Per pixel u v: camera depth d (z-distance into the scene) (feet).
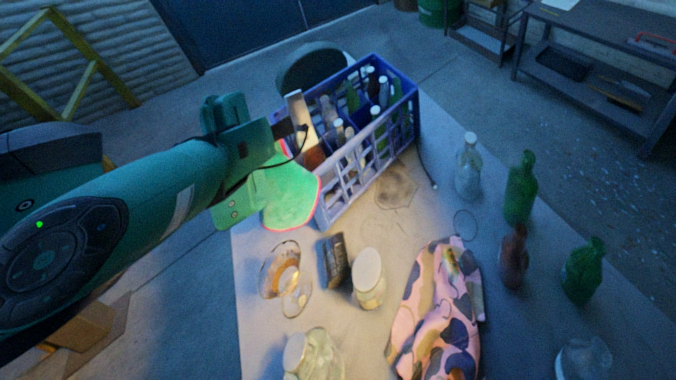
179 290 4.224
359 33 10.192
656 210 4.790
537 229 2.437
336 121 2.796
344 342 1.956
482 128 6.224
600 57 7.322
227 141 1.147
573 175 5.280
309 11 10.167
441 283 2.156
